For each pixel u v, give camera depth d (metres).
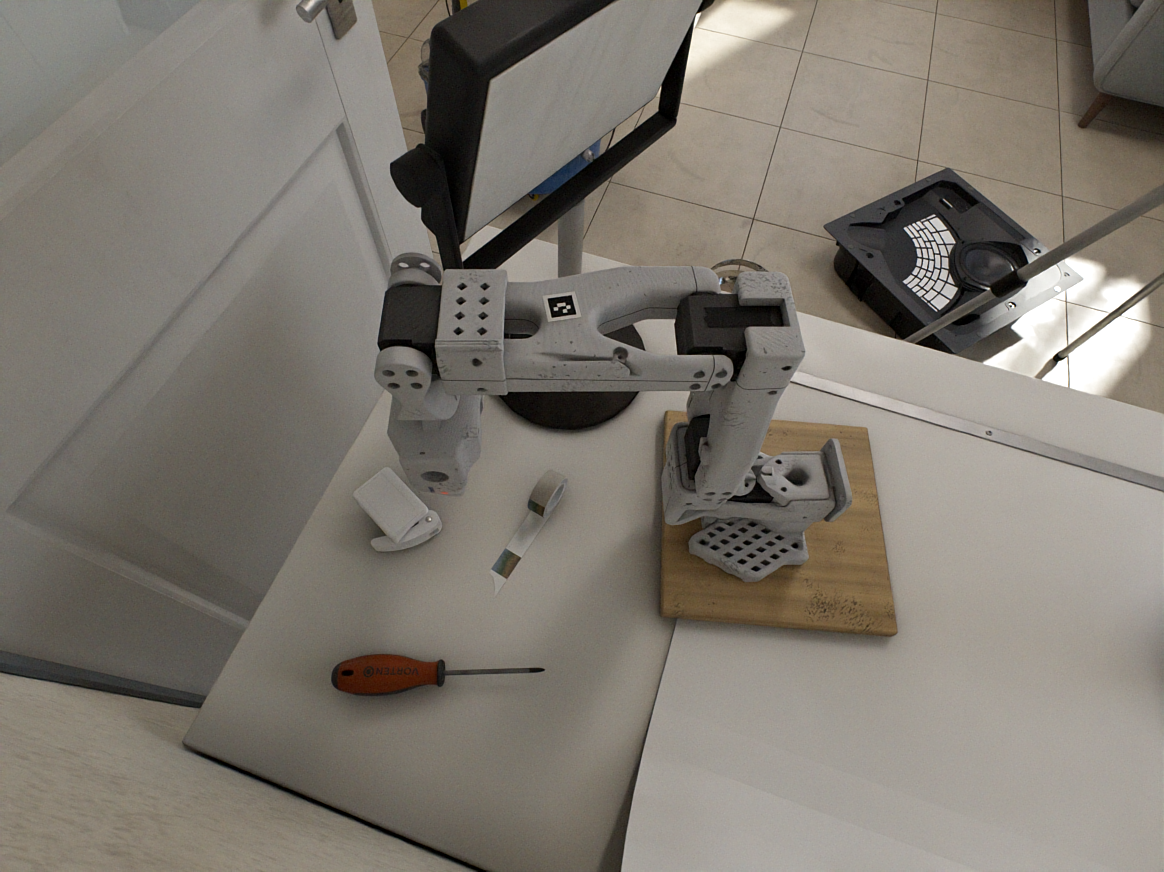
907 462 0.546
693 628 0.475
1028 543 0.515
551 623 0.476
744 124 2.115
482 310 0.276
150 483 0.687
